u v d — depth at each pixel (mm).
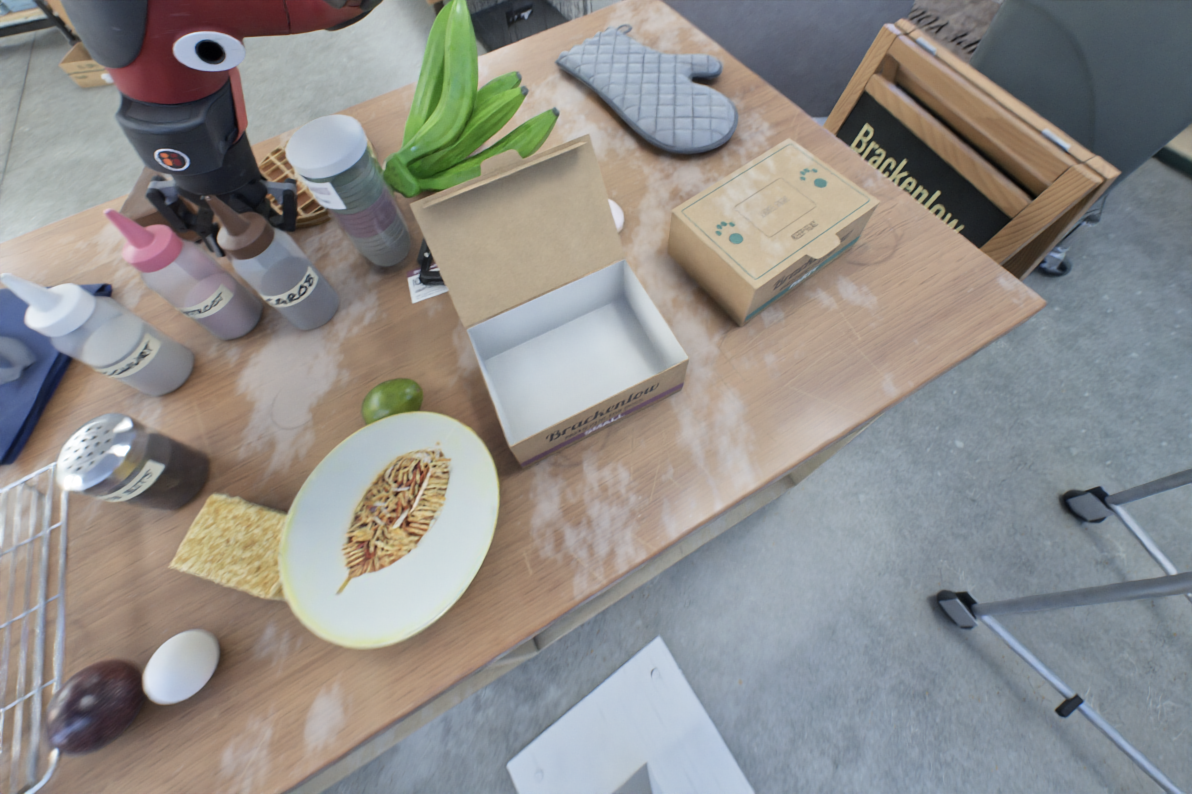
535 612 400
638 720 1041
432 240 437
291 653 401
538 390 501
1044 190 841
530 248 465
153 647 412
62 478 393
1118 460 1227
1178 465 1209
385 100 788
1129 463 1222
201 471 479
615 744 1024
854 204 502
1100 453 1240
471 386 511
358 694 382
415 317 563
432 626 402
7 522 480
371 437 412
